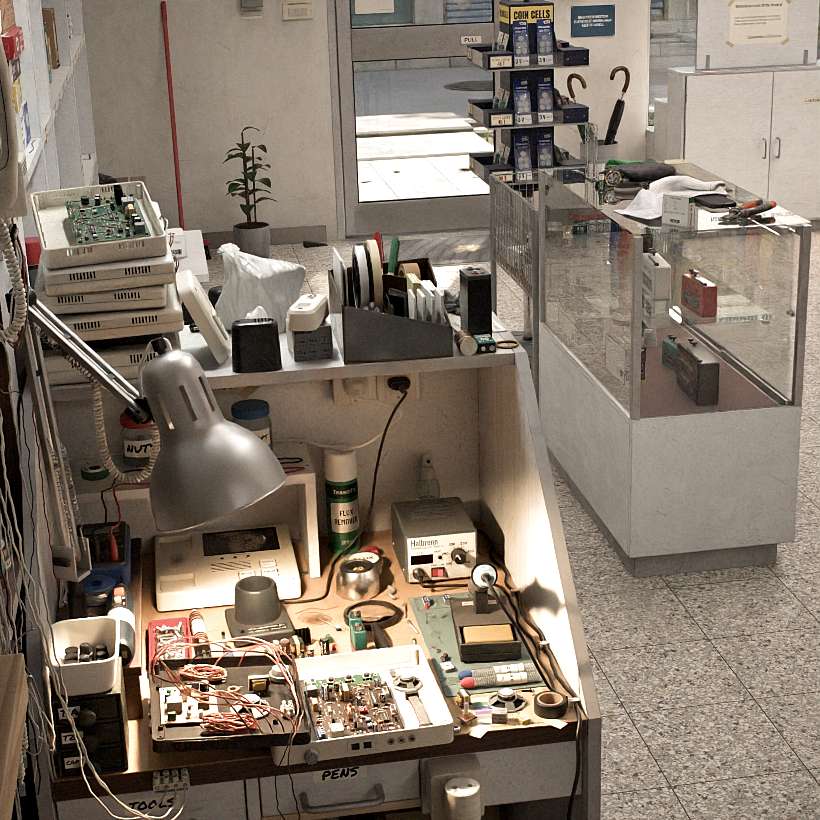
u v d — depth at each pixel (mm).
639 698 3511
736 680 3575
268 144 7935
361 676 2041
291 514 2488
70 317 2074
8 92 1521
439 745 1911
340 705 1965
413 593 2293
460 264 7541
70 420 2376
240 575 2291
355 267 2267
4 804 621
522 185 5819
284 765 1854
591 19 8001
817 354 5965
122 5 7597
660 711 3453
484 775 1962
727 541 4101
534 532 2151
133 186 2266
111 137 7793
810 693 3508
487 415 2417
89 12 7582
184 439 1838
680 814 3072
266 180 7659
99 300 2074
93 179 5029
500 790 1973
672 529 4061
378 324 2151
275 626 2164
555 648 2082
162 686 1954
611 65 8100
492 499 2433
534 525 2148
